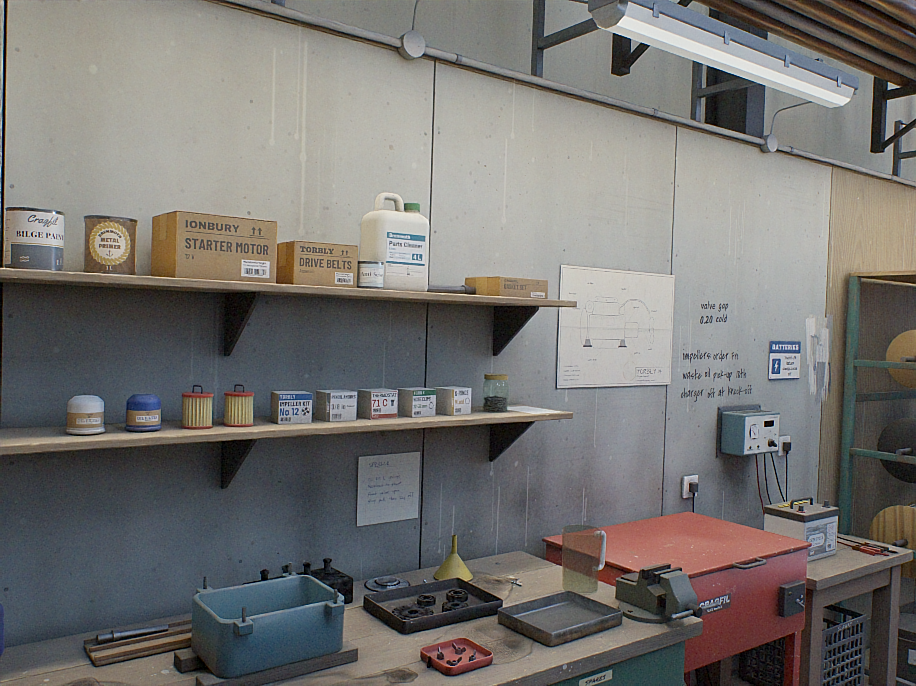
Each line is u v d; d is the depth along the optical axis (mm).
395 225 2117
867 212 3928
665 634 1966
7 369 1758
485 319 2543
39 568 1812
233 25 2025
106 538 1894
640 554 2499
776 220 3472
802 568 2685
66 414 1832
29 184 1769
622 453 2949
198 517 2023
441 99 2409
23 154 1759
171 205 1952
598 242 2830
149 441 1699
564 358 2748
